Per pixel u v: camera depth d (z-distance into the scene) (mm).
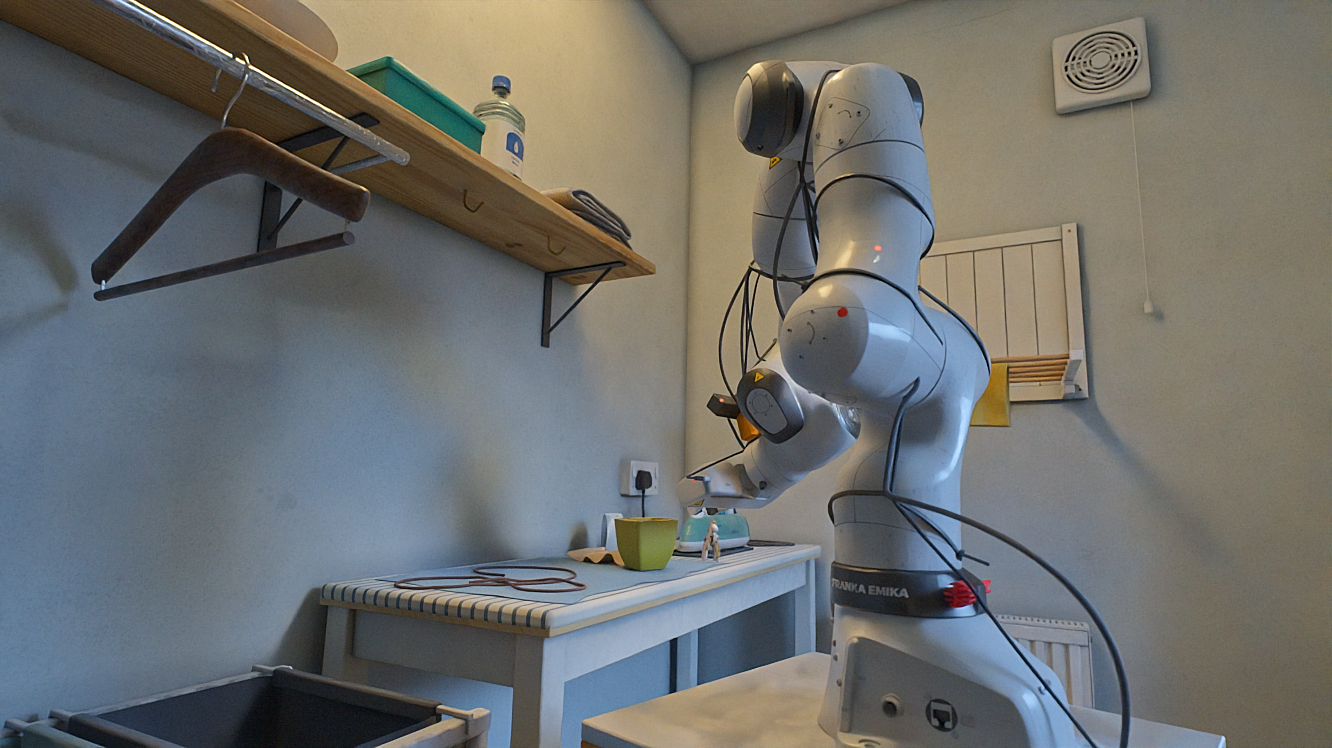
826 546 1870
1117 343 1625
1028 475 1671
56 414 736
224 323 897
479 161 1023
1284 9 1568
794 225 866
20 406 710
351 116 885
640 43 1978
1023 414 1695
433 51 1253
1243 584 1456
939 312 638
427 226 1219
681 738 559
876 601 563
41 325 729
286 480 962
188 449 851
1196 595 1490
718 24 2098
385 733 766
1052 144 1753
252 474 920
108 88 794
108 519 773
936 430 612
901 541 566
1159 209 1624
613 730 574
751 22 2086
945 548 570
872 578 568
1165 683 1492
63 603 734
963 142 1856
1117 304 1636
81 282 762
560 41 1617
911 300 577
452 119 1032
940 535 570
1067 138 1738
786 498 1941
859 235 613
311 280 1012
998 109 1826
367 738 777
